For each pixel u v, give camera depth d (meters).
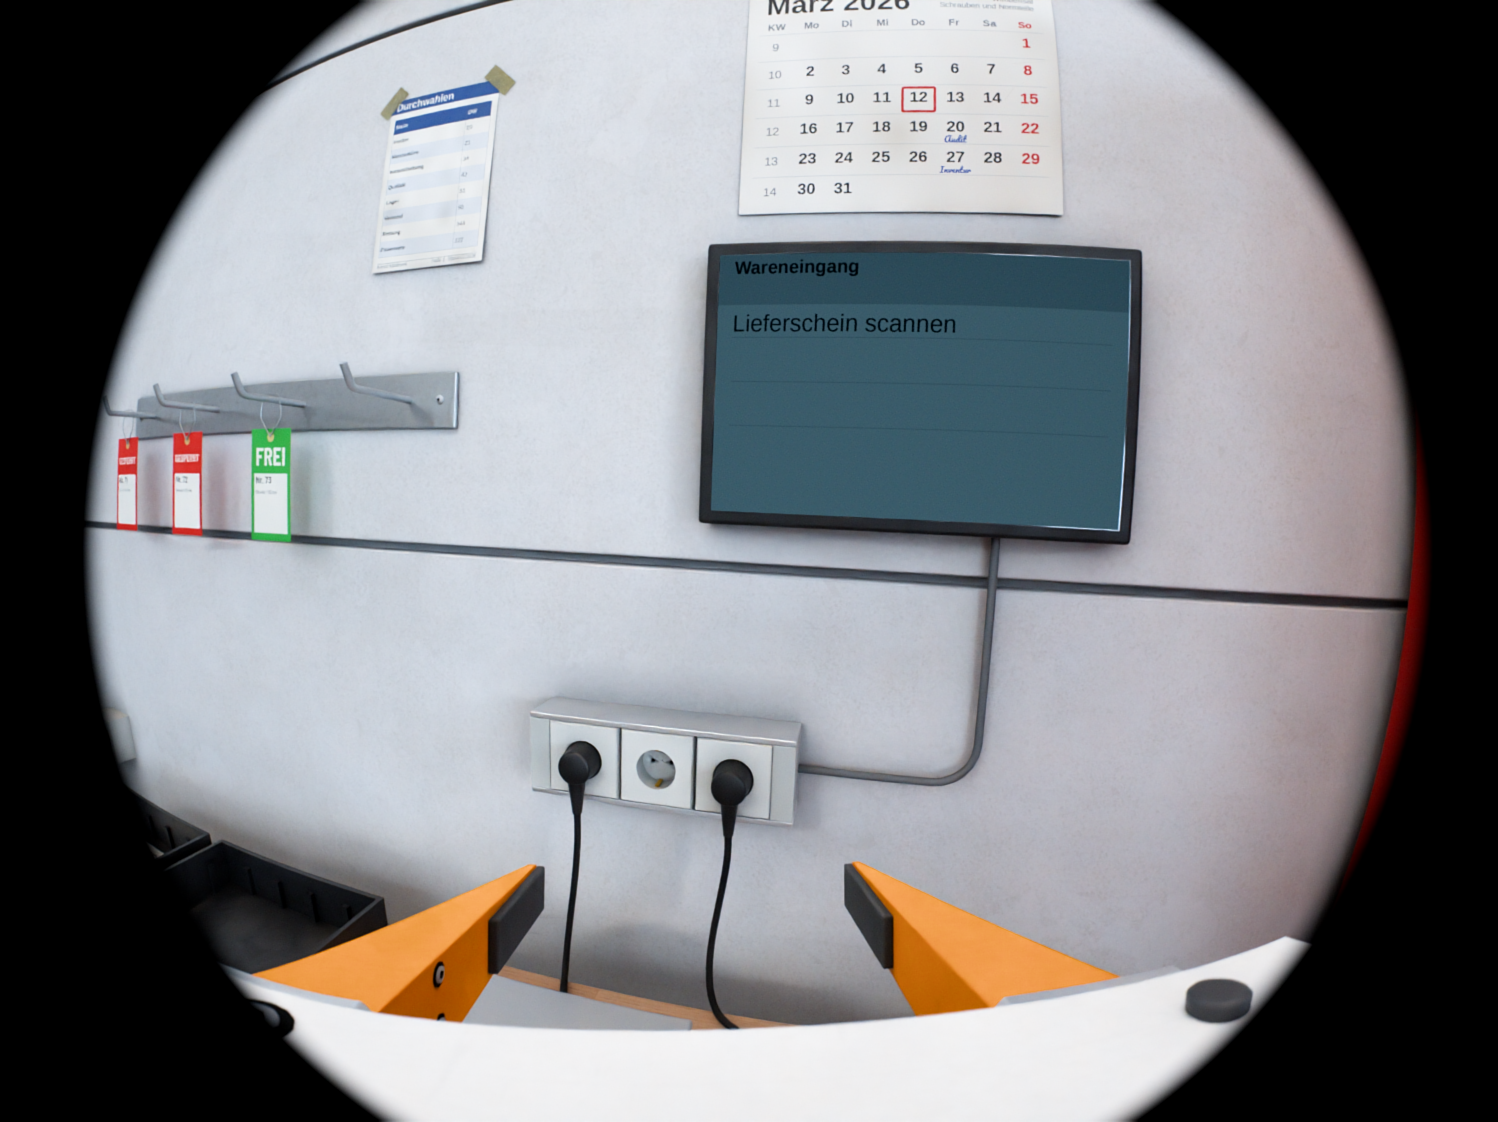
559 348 0.584
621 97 0.553
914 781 0.545
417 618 0.637
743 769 0.529
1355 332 0.456
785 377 0.518
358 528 0.642
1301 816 0.499
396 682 0.649
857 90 0.515
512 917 0.103
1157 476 0.502
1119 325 0.469
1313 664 0.489
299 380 0.636
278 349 0.645
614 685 0.603
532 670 0.618
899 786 0.563
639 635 0.595
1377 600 0.489
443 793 0.651
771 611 0.570
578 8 0.553
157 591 0.716
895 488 0.510
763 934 0.599
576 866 0.554
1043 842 0.544
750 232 0.544
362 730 0.664
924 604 0.546
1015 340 0.484
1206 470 0.494
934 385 0.498
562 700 0.604
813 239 0.536
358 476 0.636
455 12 0.583
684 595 0.583
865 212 0.526
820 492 0.521
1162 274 0.487
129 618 0.735
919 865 0.566
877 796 0.567
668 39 0.541
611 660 0.602
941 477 0.503
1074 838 0.539
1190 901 0.524
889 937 0.101
